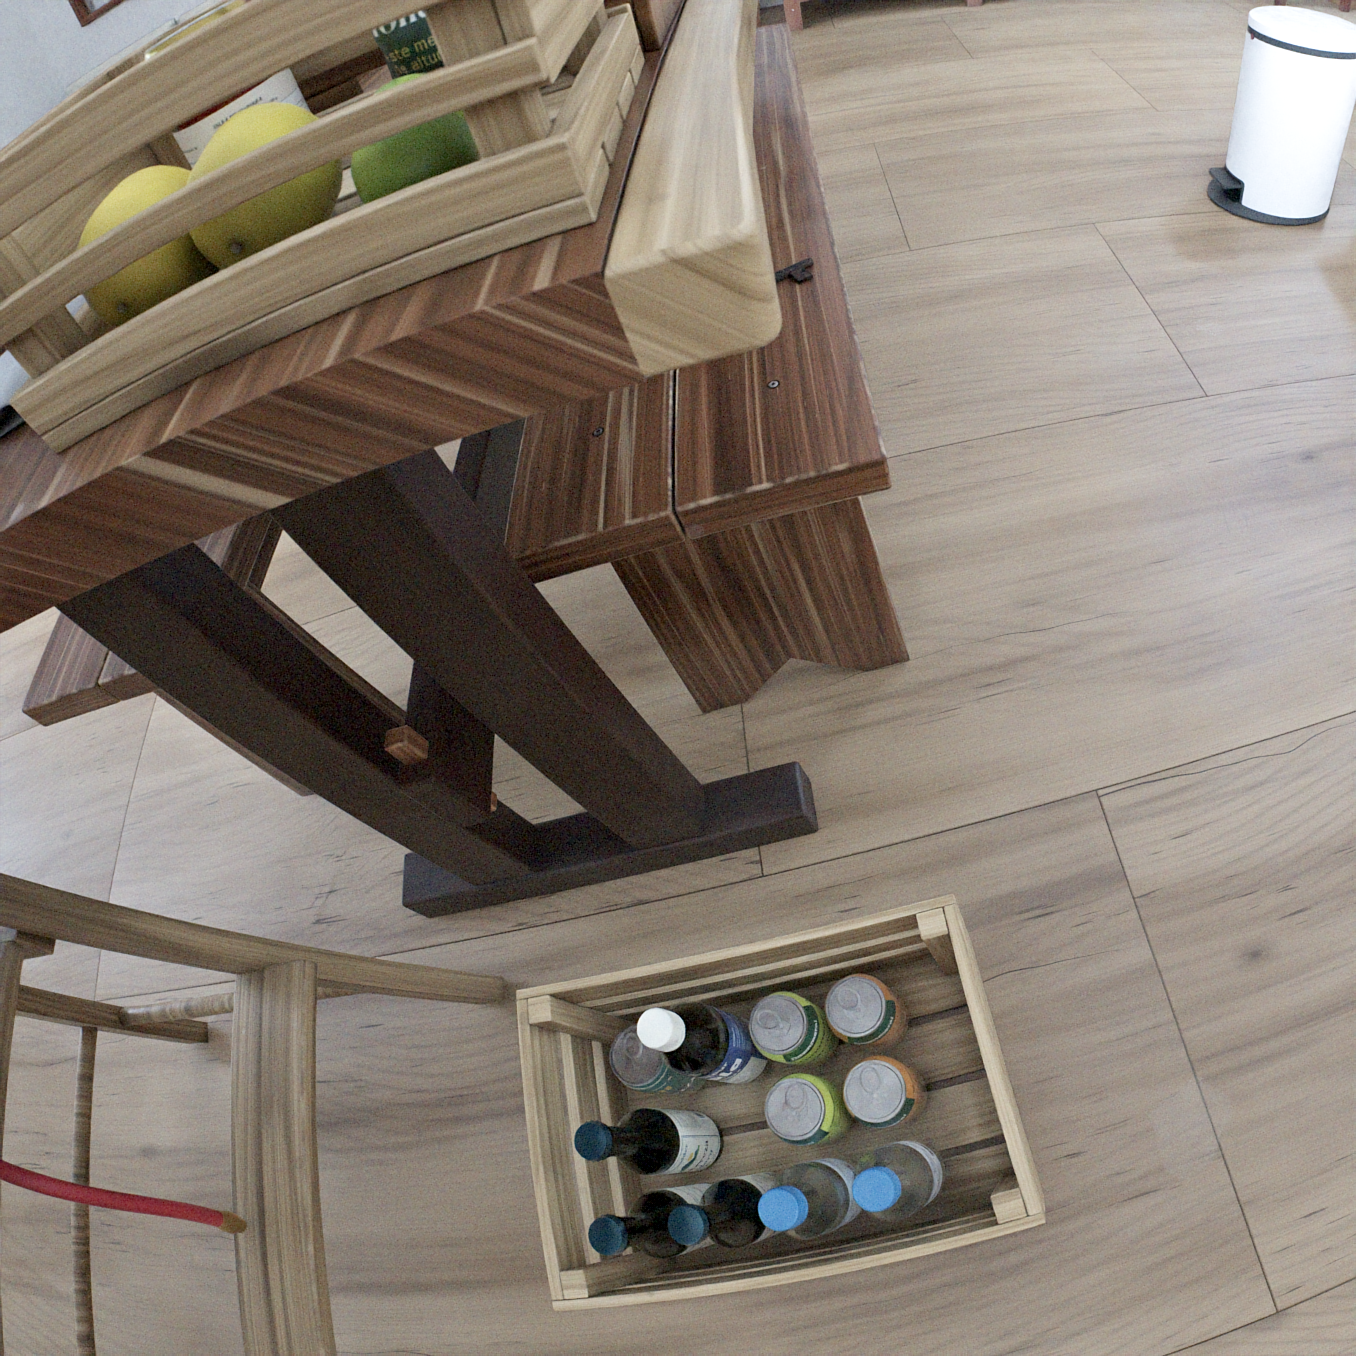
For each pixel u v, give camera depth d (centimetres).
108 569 22.2
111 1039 64.8
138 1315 46.1
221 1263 53.5
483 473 71.3
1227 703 100.1
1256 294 148.5
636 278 24.0
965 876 87.9
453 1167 66.0
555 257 24.0
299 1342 32.1
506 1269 61.0
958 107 198.6
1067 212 164.2
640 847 81.4
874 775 94.2
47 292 15.7
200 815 84.9
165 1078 64.0
